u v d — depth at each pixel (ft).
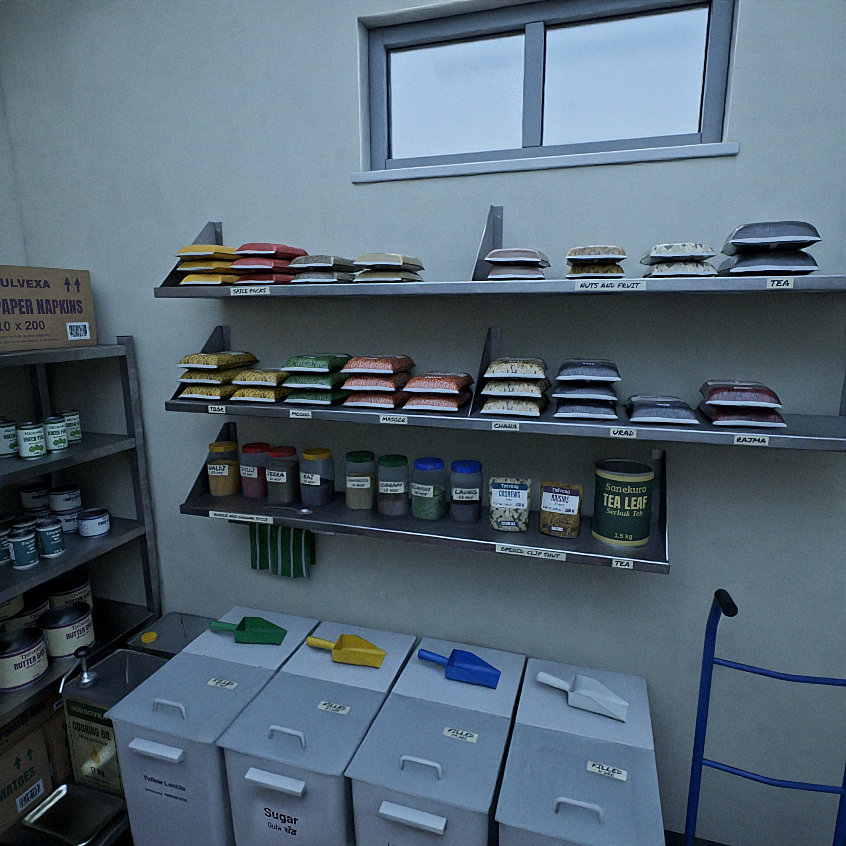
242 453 6.207
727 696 5.546
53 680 6.020
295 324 6.177
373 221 5.693
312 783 4.598
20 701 5.698
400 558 6.347
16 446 6.064
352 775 4.503
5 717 5.533
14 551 5.831
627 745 4.747
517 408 4.766
